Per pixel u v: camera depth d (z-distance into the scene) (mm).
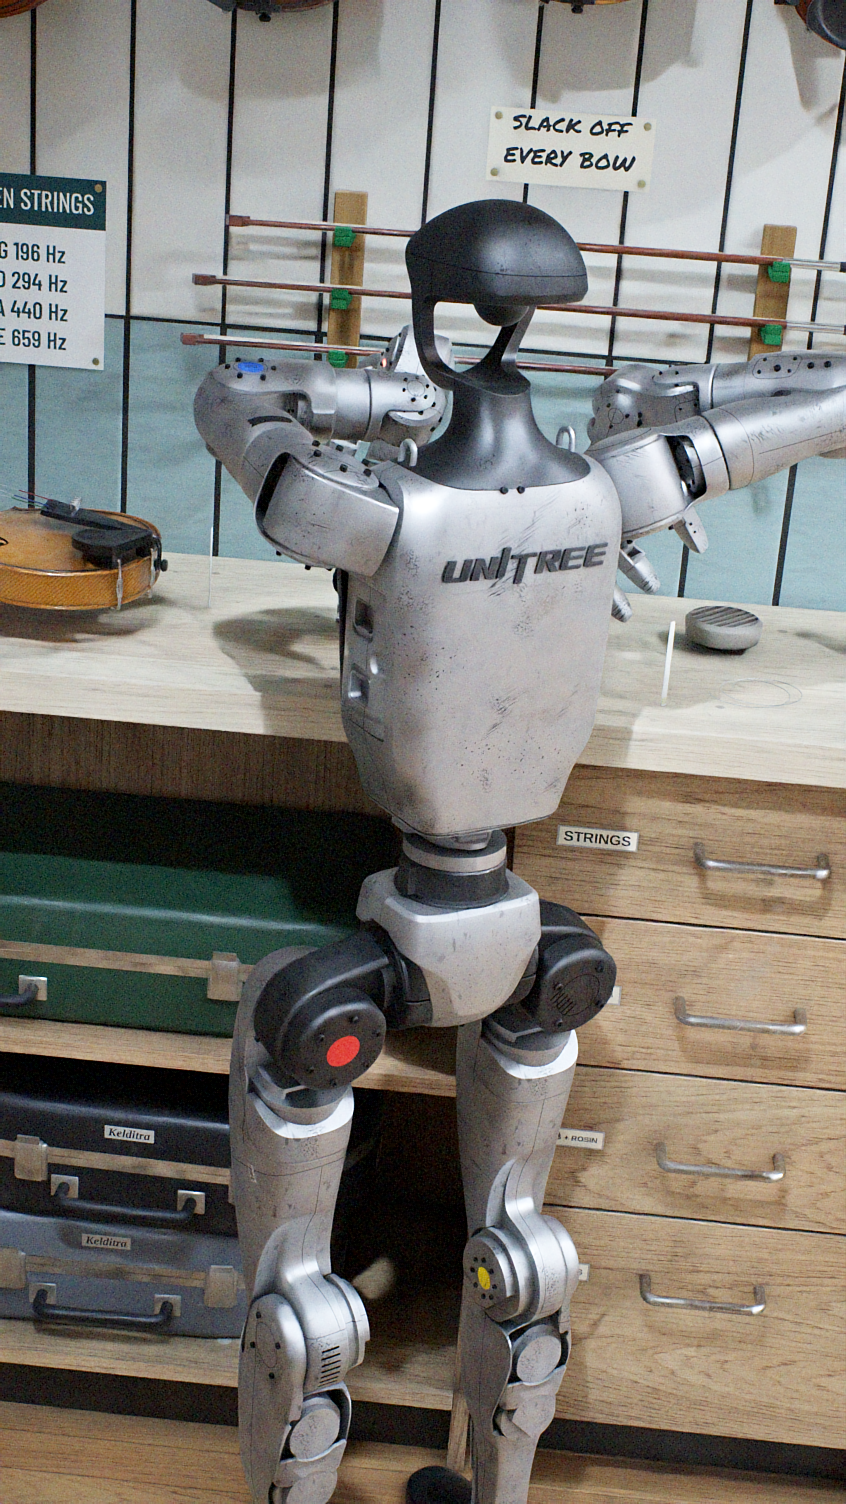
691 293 2220
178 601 2203
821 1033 2092
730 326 2229
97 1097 2250
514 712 1748
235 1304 2312
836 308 2214
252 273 2249
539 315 2241
